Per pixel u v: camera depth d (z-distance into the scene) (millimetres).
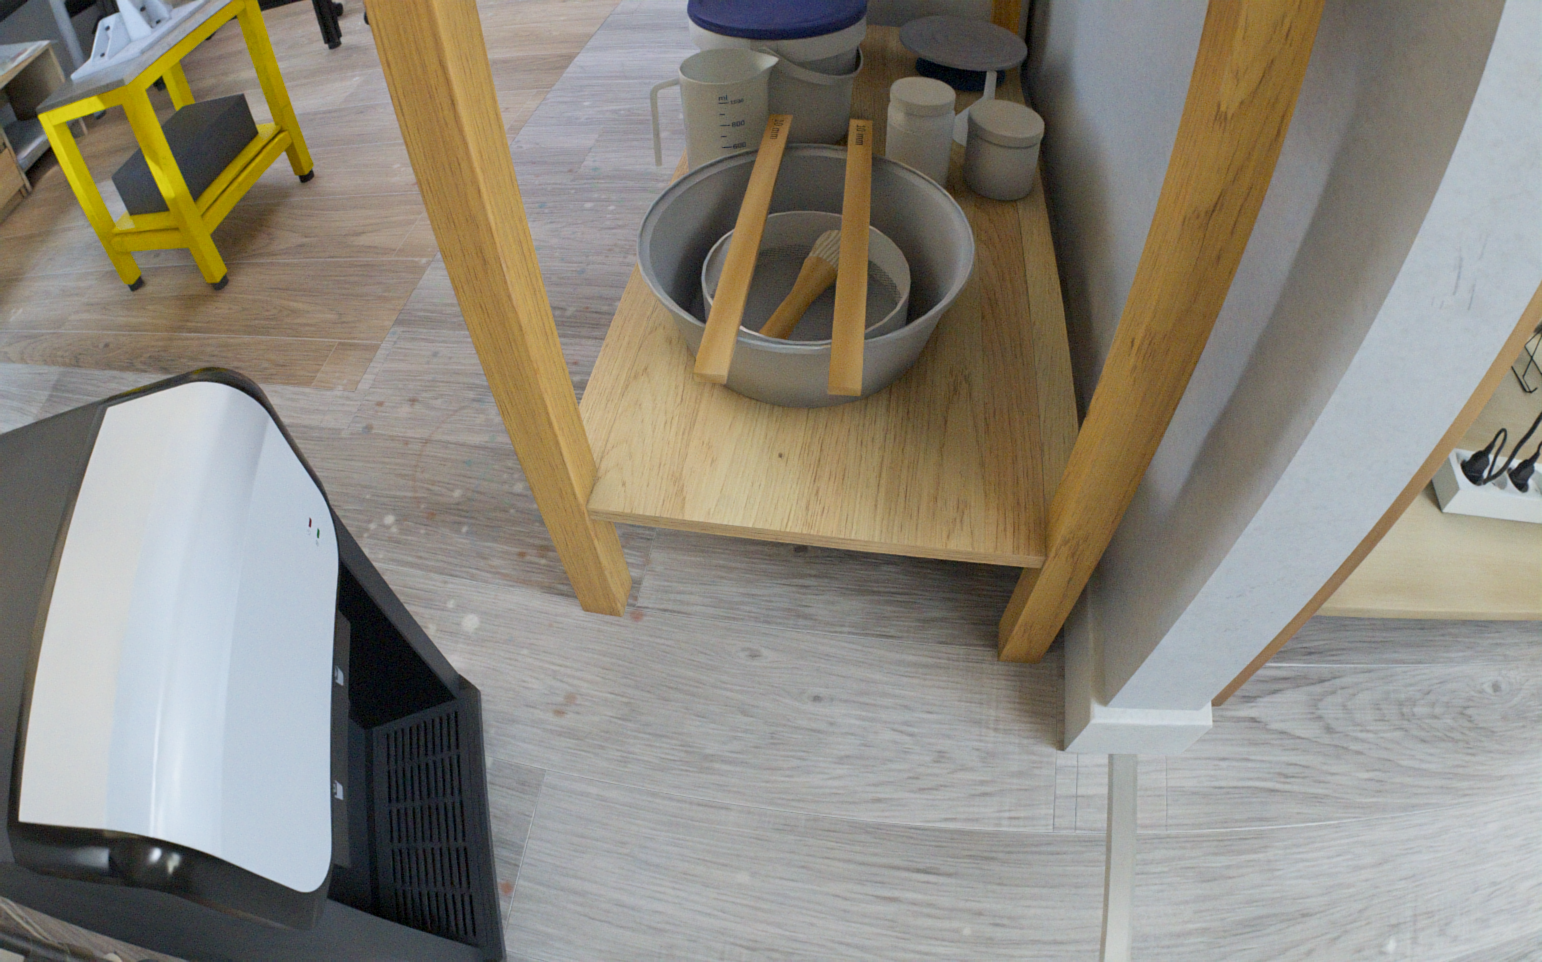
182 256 1369
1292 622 611
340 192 1434
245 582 385
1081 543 635
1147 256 452
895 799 739
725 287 695
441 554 926
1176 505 590
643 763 772
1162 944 618
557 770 768
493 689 822
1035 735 768
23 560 336
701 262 868
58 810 250
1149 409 506
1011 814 720
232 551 379
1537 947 481
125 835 251
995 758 757
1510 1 172
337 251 1309
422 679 722
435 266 1258
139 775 272
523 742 786
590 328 1145
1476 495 605
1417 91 256
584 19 1860
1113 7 784
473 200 462
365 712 724
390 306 1203
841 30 898
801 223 866
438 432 1041
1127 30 738
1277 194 425
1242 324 484
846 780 754
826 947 653
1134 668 634
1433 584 590
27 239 1567
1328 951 573
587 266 1230
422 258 1272
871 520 696
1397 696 736
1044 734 768
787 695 812
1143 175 710
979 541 678
